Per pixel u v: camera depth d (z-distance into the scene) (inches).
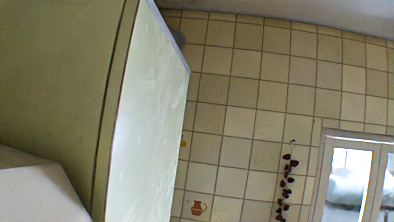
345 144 45.43
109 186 10.85
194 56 50.18
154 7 13.79
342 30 46.91
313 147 44.97
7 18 12.55
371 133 44.11
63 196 9.09
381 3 33.81
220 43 49.87
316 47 47.22
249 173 45.99
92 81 11.14
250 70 48.40
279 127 46.36
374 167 43.85
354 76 45.47
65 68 11.44
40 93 11.48
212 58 49.68
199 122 48.43
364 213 42.87
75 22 11.71
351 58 45.96
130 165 13.39
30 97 11.55
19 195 6.97
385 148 43.96
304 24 48.12
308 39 47.64
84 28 11.58
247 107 47.65
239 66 48.78
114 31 11.32
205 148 47.66
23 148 11.26
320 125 45.31
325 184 45.00
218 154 47.20
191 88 49.47
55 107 11.26
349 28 45.62
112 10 11.49
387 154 43.72
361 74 45.29
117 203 11.93
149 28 13.69
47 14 12.07
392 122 43.12
